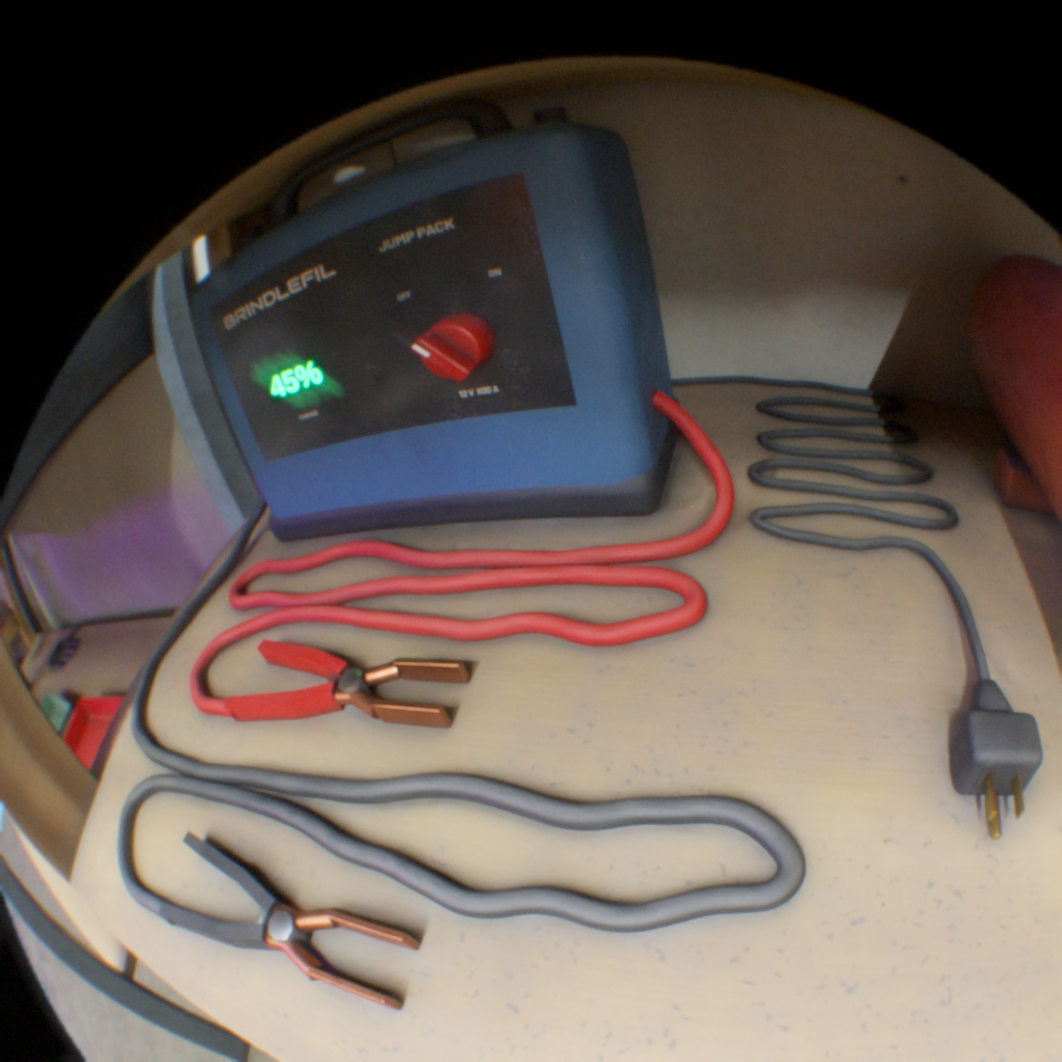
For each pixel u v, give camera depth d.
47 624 1.114
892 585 0.278
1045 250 0.213
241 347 0.261
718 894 0.191
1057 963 0.151
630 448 0.302
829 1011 0.167
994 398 0.264
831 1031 0.162
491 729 0.260
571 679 0.271
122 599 0.892
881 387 0.417
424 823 0.236
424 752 0.258
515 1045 0.175
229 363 0.270
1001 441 0.359
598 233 0.209
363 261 0.219
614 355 0.260
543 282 0.229
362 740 0.268
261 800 0.242
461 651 0.293
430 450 0.319
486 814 0.234
